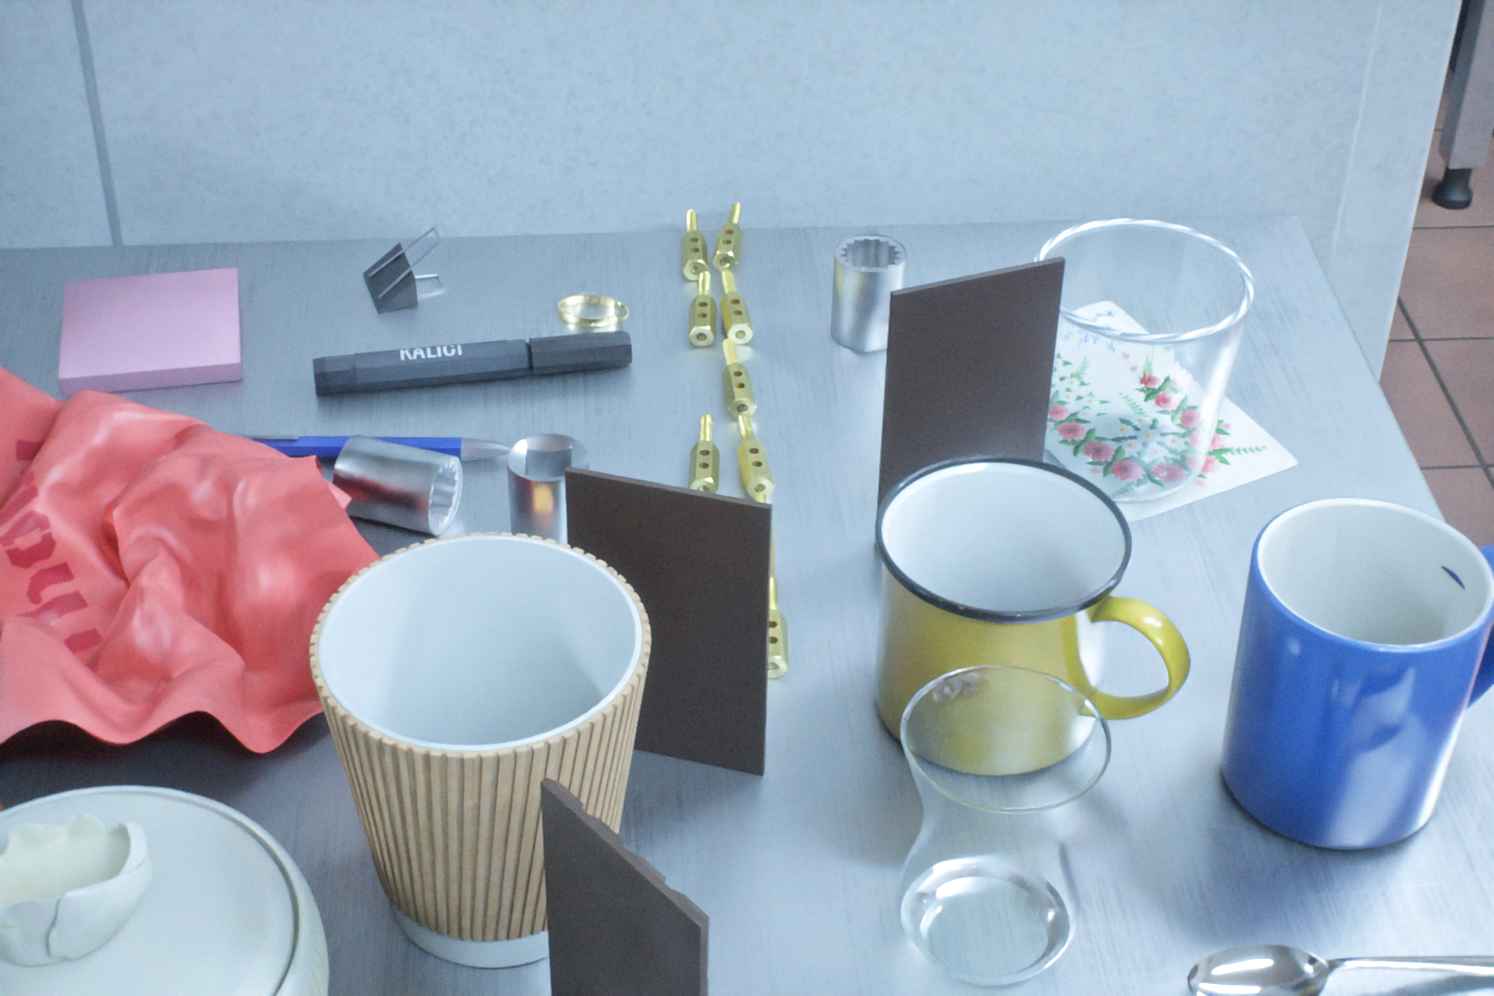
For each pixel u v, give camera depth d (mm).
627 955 678
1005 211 1164
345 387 1020
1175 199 1167
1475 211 2577
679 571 802
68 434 900
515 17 1082
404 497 933
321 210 1136
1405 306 2430
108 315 1052
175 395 1023
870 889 808
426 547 772
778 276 1102
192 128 1105
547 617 787
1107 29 1108
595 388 1031
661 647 825
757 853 820
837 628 912
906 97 1122
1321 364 1053
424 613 783
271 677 881
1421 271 2482
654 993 674
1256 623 795
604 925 682
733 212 1130
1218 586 934
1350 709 780
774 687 885
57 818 751
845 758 857
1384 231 1296
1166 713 877
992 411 926
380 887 805
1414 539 822
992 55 1112
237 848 745
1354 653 766
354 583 757
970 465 865
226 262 1105
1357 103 1142
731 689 827
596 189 1140
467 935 764
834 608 921
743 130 1126
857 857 819
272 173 1122
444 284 1093
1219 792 846
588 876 677
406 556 769
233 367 1027
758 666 818
